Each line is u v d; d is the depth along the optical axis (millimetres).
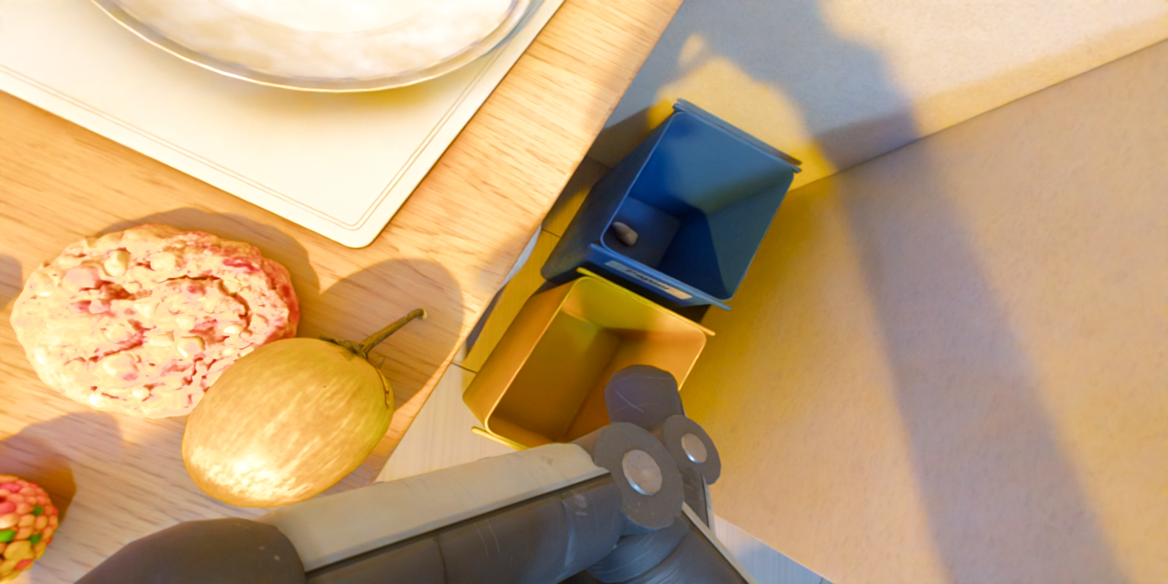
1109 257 401
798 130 774
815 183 870
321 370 196
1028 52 528
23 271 225
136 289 217
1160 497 301
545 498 64
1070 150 485
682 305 838
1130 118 452
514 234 279
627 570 74
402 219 266
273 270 237
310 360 197
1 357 219
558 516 63
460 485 60
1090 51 503
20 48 229
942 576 374
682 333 815
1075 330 392
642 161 757
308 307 250
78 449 221
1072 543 323
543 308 809
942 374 466
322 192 252
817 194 844
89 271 210
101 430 224
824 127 747
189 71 245
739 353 772
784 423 605
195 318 216
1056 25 492
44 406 220
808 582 1108
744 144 787
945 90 609
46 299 209
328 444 191
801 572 1107
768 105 748
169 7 235
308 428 187
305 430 187
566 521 64
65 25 235
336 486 243
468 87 277
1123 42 484
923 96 629
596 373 1051
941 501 405
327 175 254
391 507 53
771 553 1096
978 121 616
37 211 229
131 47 240
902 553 407
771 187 844
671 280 726
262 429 182
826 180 845
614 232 1100
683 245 1048
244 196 244
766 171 834
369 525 50
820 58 634
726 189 936
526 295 1040
